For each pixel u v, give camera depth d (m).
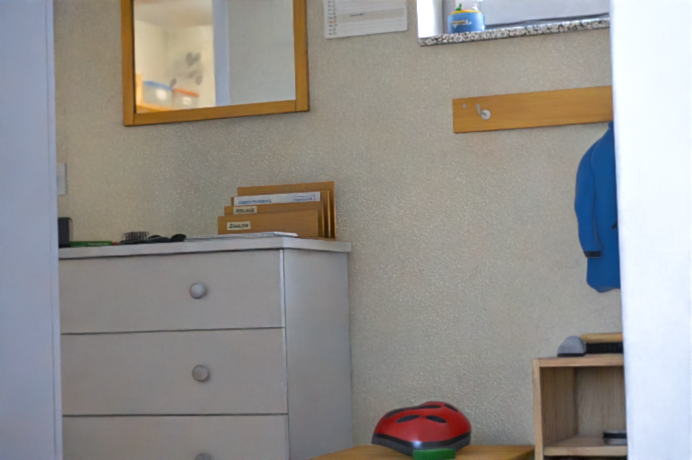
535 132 3.504
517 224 3.510
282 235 3.384
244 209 3.618
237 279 3.314
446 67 3.588
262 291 3.292
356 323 3.643
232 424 3.304
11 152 1.554
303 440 3.344
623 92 0.390
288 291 3.310
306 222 3.520
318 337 3.453
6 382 1.526
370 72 3.657
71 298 3.463
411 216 3.604
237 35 3.775
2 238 1.532
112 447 3.409
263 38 3.749
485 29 3.743
